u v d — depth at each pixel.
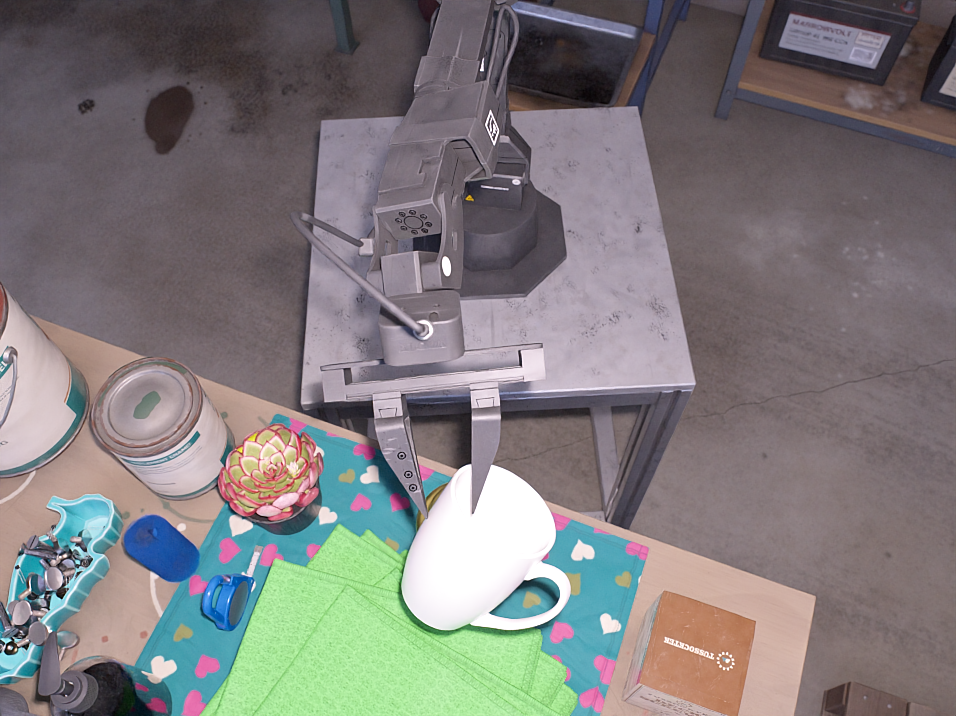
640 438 1.126
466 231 0.994
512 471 1.662
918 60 2.088
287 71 2.284
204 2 2.451
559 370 0.986
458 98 0.570
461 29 0.637
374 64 2.293
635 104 2.030
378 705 0.665
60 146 2.151
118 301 1.891
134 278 1.924
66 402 0.871
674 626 0.683
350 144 1.183
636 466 1.194
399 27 2.374
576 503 1.625
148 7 2.445
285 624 0.699
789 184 2.045
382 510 0.852
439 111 0.570
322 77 2.269
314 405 0.974
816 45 2.007
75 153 2.137
